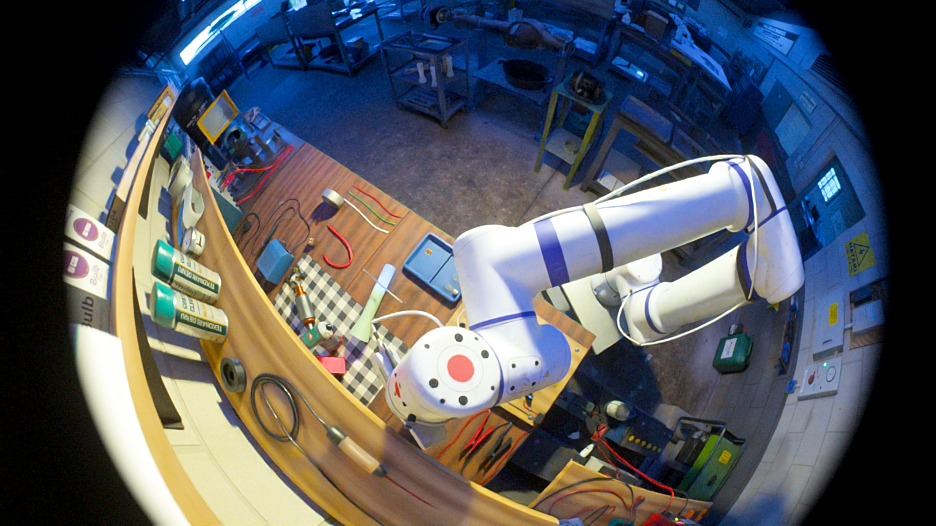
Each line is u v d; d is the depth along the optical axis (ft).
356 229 3.331
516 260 1.249
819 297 1.564
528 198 6.781
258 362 1.059
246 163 3.537
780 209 0.737
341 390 1.053
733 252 1.300
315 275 3.152
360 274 3.154
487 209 6.693
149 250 0.839
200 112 3.236
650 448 3.053
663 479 3.456
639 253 1.164
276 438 0.928
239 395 0.987
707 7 5.524
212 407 0.824
